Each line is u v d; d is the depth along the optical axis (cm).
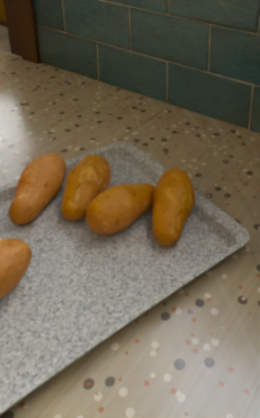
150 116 102.3
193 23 95.9
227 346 55.6
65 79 118.6
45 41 123.5
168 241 66.0
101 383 51.9
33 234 70.2
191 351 55.0
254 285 63.0
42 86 114.8
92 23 111.9
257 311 59.7
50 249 67.6
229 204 76.9
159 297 58.5
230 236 68.7
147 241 69.0
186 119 101.4
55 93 111.5
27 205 70.2
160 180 72.5
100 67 115.5
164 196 69.1
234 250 65.3
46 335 56.3
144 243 68.7
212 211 72.3
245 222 73.3
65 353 54.5
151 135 95.3
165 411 49.7
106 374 52.7
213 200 77.7
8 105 105.9
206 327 57.6
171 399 50.6
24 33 125.0
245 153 90.1
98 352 54.8
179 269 64.6
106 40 111.2
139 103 107.6
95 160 76.4
